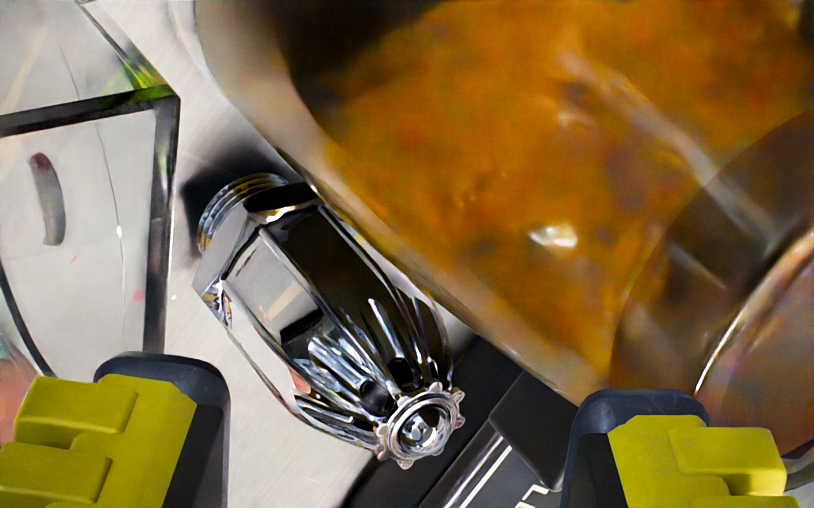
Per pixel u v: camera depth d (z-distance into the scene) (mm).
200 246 353
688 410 200
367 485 413
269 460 397
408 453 317
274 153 353
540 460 382
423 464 405
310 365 317
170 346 365
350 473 412
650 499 188
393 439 313
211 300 339
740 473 192
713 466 191
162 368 197
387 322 318
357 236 335
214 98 339
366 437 318
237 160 349
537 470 381
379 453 315
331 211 339
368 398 316
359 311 317
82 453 185
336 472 410
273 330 324
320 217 335
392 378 313
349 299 319
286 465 400
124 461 185
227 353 374
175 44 328
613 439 197
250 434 390
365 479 414
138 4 320
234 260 335
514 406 390
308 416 322
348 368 316
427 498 400
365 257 326
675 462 193
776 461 193
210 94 338
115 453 186
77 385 194
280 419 392
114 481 183
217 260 337
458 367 407
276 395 330
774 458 193
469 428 400
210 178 348
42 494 180
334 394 315
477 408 401
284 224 334
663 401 200
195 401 196
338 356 317
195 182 347
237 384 380
